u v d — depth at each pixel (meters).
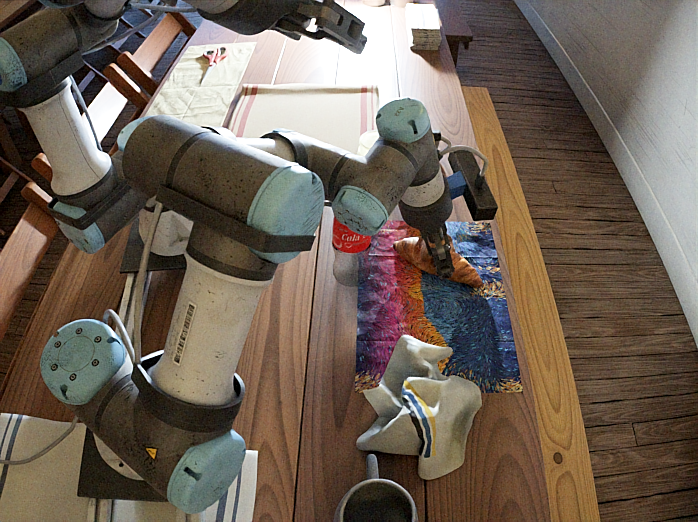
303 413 0.645
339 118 1.102
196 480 0.372
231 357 0.390
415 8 1.431
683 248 1.655
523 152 2.265
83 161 0.570
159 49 1.495
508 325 0.732
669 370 1.460
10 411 0.627
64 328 0.450
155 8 0.516
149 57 1.437
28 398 0.645
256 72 1.278
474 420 0.631
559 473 0.854
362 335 0.727
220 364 0.383
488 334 0.722
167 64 2.973
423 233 0.712
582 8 2.463
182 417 0.369
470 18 3.396
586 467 0.857
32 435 0.604
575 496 0.819
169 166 0.371
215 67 1.309
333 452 0.607
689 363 1.471
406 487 0.573
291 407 0.651
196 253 0.361
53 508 0.534
